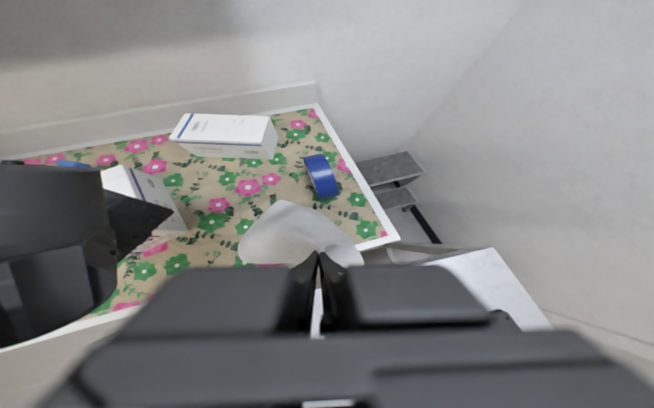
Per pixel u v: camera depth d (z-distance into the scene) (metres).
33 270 0.078
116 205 0.171
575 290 0.539
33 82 0.319
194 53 0.339
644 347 0.443
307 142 0.441
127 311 0.282
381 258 1.129
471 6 0.387
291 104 0.493
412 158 0.919
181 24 0.295
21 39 0.266
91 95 0.363
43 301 0.082
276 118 0.479
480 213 0.743
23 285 0.076
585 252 0.483
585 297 0.523
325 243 0.129
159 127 0.454
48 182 0.076
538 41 0.412
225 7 0.289
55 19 0.256
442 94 0.662
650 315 0.420
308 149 0.431
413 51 0.456
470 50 0.500
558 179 0.475
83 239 0.091
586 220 0.456
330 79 0.473
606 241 0.438
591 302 0.514
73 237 0.087
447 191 0.867
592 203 0.435
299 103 0.497
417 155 0.968
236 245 0.327
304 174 0.398
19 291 0.074
